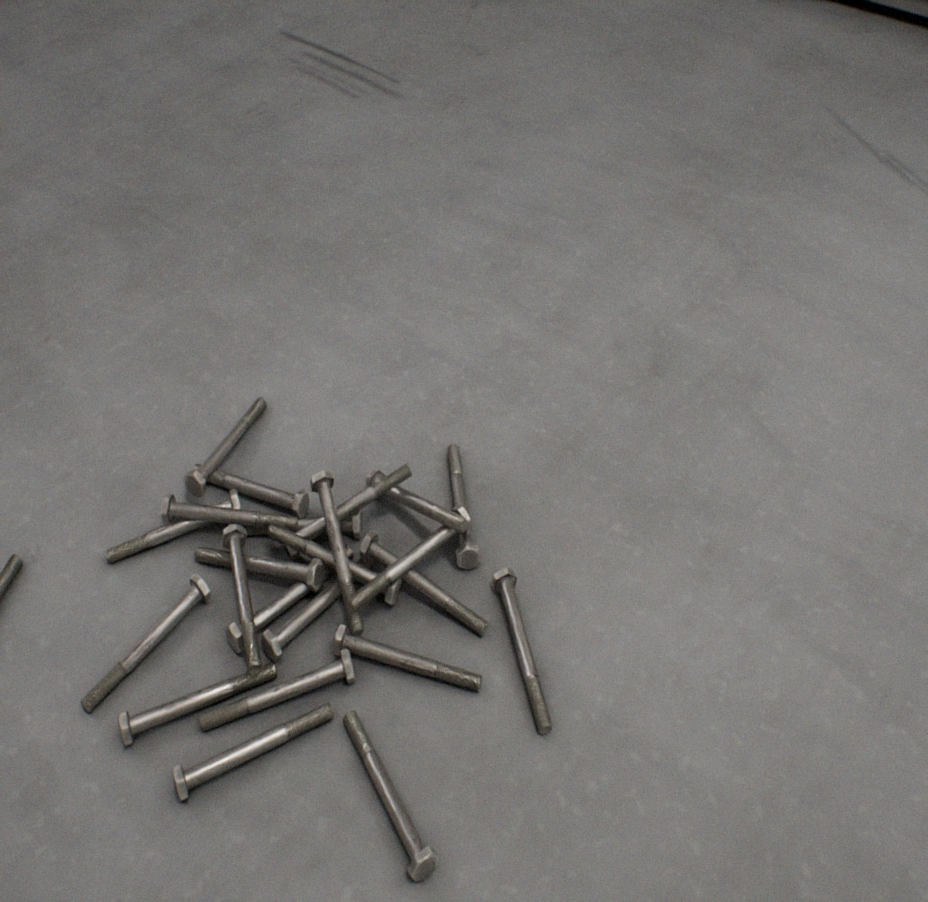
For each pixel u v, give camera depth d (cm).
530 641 41.9
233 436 49.2
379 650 40.9
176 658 42.0
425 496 47.5
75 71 78.2
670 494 47.1
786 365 52.8
